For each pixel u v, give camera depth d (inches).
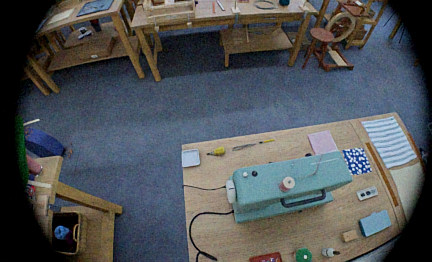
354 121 37.81
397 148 34.03
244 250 25.74
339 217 27.79
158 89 83.35
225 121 73.79
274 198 19.31
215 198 29.83
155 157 65.59
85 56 77.47
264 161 33.21
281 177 20.40
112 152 66.56
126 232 52.24
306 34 107.99
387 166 32.00
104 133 70.97
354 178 31.18
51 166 29.13
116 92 82.75
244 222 27.86
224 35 91.47
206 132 71.07
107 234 45.69
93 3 63.37
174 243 51.04
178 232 52.69
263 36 91.08
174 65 92.15
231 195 20.35
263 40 89.15
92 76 89.21
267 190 19.65
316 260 24.63
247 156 33.75
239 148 34.37
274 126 72.42
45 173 28.37
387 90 83.70
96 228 46.35
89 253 42.67
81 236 42.40
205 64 92.36
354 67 92.25
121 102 79.47
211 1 69.47
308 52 87.00
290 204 19.47
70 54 82.33
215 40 103.56
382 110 76.82
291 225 27.47
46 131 71.48
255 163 33.02
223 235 26.88
